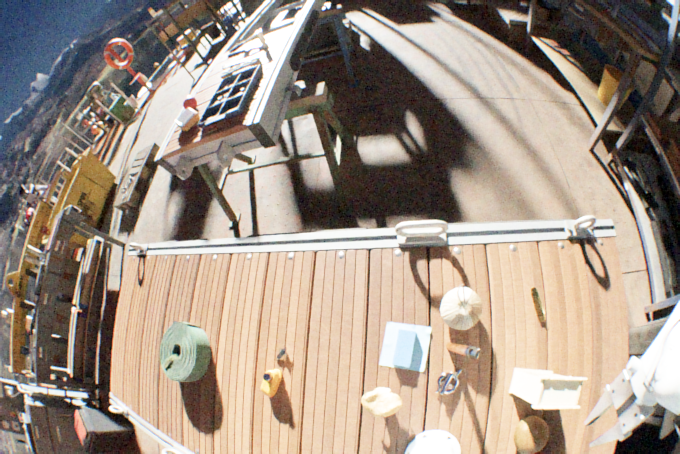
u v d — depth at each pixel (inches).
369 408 17.62
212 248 31.43
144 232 78.14
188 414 23.85
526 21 49.90
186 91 119.55
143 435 48.35
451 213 48.20
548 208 41.83
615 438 5.03
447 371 18.94
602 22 18.13
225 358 25.25
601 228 18.17
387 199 53.49
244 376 23.89
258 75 34.79
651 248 25.48
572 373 14.69
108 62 98.48
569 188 41.29
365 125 63.33
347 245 25.94
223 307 28.11
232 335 26.04
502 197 45.94
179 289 30.91
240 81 36.38
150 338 29.68
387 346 21.24
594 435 10.79
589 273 17.20
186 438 22.55
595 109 36.03
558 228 20.13
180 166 35.05
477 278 21.02
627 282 29.96
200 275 30.52
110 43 93.02
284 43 38.52
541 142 46.98
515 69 57.20
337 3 112.94
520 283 19.51
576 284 17.39
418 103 61.39
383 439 18.09
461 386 18.05
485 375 17.74
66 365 68.33
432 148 54.92
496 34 66.13
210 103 35.16
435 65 66.01
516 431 13.71
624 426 4.68
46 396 34.83
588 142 41.09
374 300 23.17
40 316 40.63
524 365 16.83
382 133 60.67
